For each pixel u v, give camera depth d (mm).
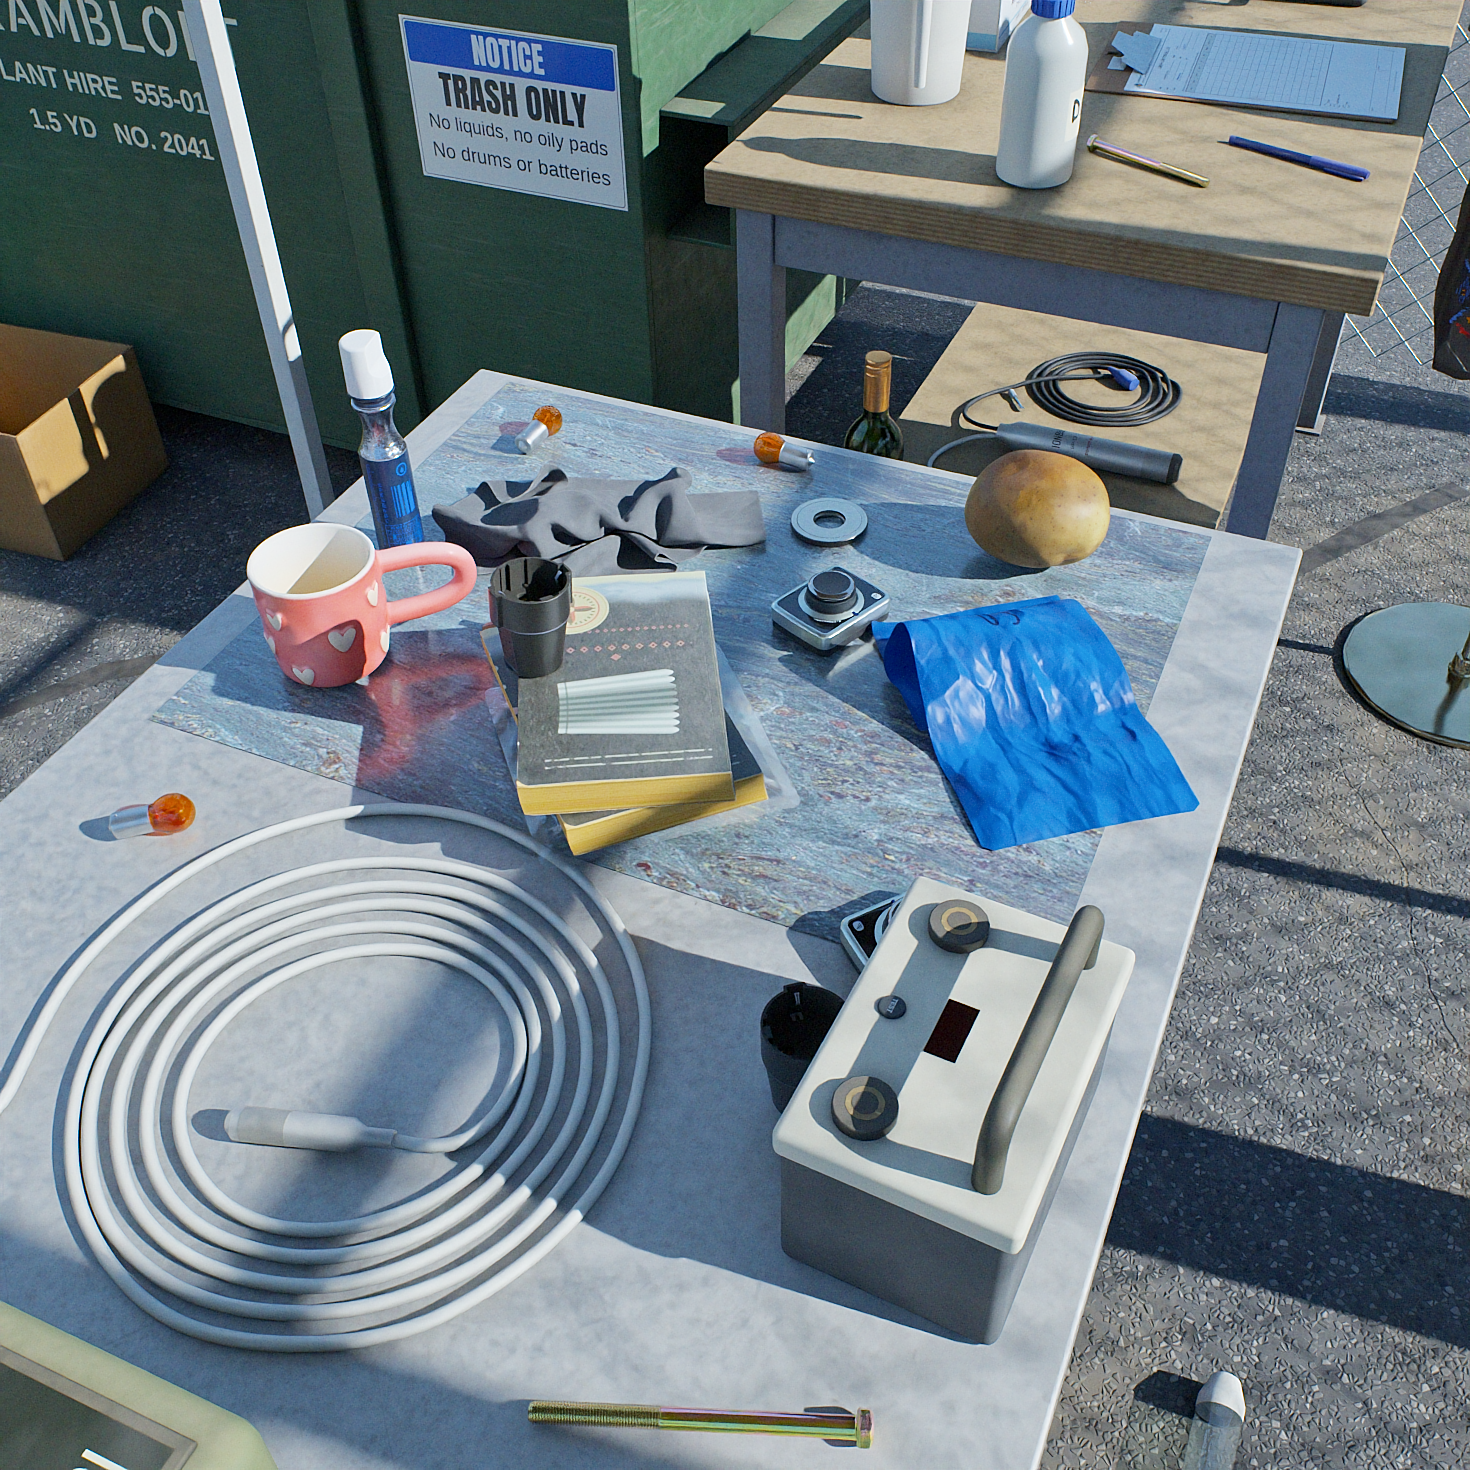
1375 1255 1484
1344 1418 1370
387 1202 694
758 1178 700
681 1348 642
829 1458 608
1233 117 1608
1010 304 1511
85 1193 699
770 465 1133
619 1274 666
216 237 2242
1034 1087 618
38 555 2359
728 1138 715
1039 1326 647
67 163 2270
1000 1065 626
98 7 2066
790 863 841
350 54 1926
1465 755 1992
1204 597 1011
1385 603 2228
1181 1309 1446
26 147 2283
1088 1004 648
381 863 840
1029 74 1413
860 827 860
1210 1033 1677
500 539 1022
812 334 2633
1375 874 1843
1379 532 2356
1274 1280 1466
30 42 2153
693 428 1173
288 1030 765
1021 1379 630
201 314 2355
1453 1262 1477
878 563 1042
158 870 845
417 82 1938
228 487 2495
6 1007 778
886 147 1564
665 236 2003
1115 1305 1450
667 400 2146
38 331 2435
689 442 1158
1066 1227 680
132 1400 490
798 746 910
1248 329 1430
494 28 1847
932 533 1067
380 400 970
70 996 782
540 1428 618
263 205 1968
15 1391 490
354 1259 670
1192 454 2215
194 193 2206
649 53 1833
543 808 802
